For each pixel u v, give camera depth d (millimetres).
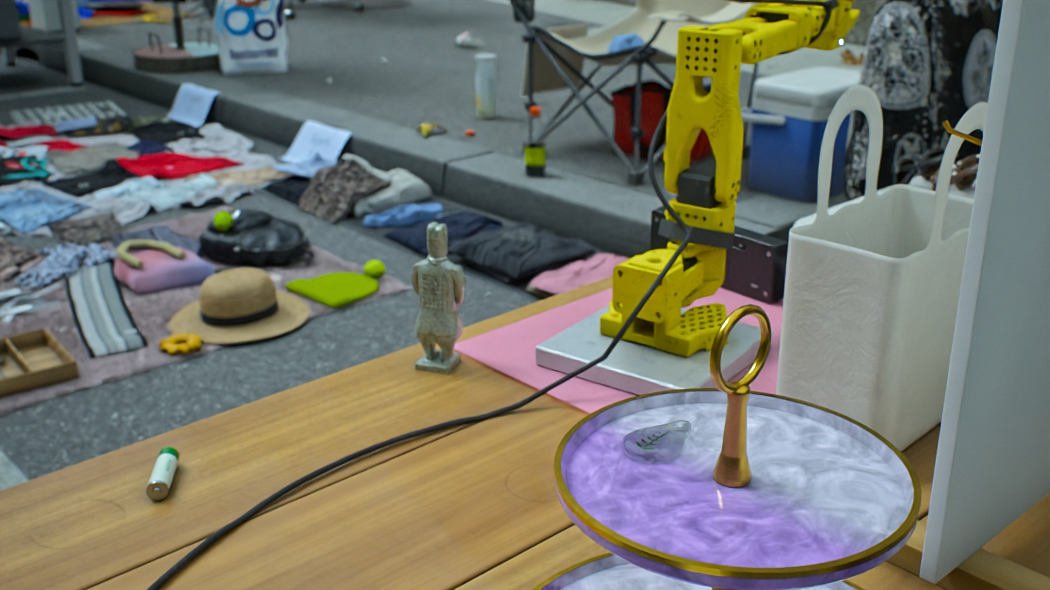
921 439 848
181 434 860
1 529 742
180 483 794
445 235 928
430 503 768
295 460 823
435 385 936
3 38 5732
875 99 844
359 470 811
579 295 1122
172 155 4377
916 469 808
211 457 828
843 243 864
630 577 680
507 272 3130
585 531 507
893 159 2685
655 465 560
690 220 980
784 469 556
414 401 909
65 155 4415
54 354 2716
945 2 2683
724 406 618
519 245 3230
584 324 1000
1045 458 722
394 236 3503
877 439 572
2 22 5720
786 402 612
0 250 3392
